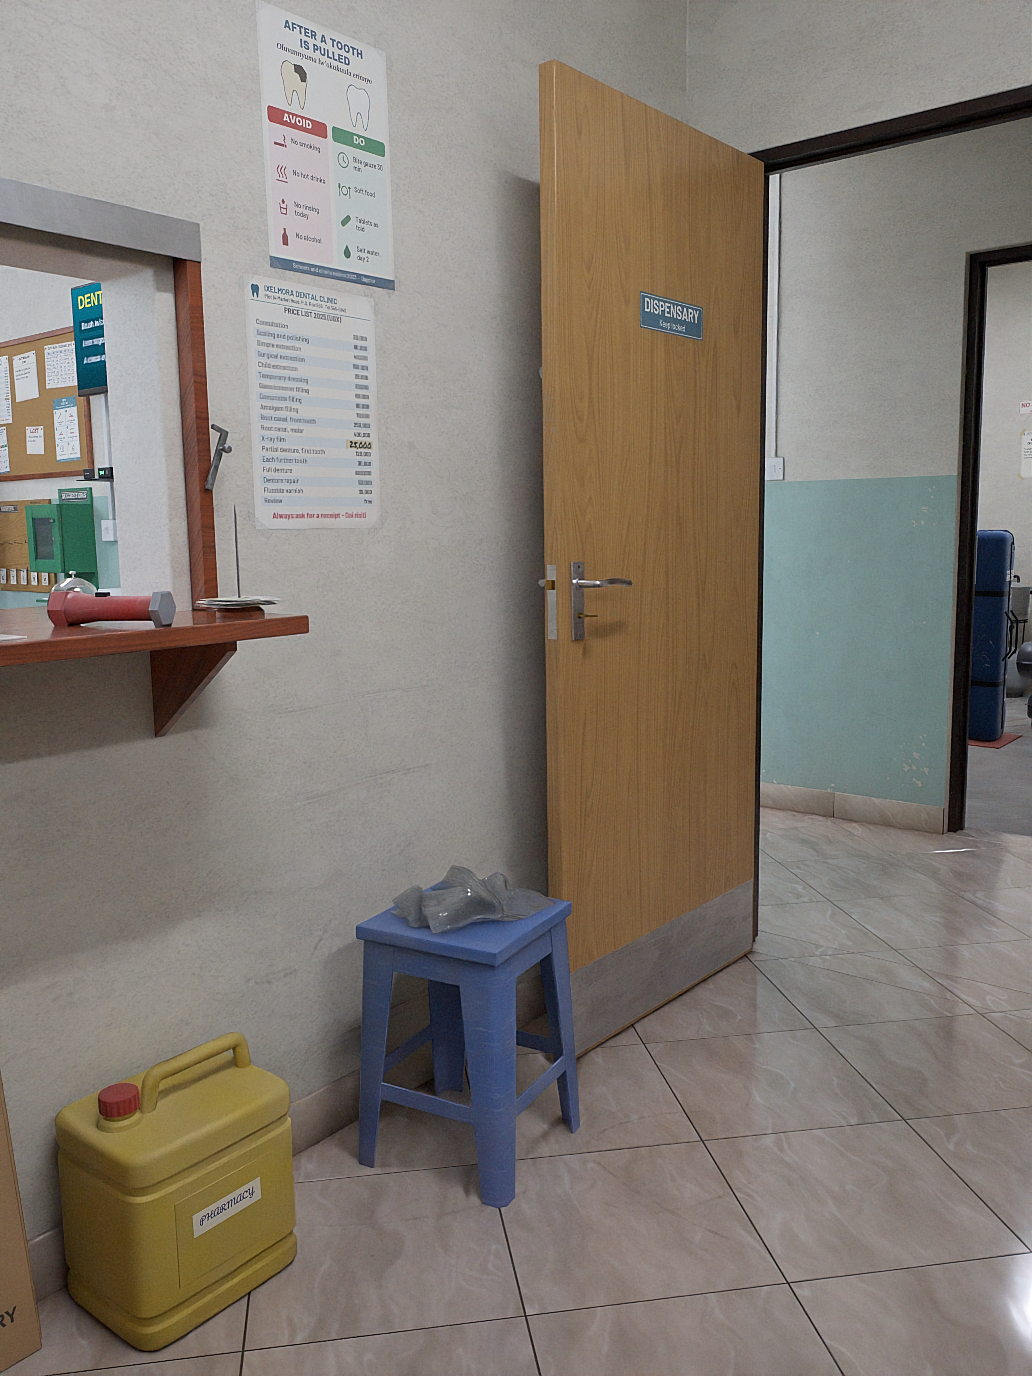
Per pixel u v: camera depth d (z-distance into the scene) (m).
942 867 3.734
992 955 2.977
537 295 2.455
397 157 2.102
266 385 1.907
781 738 4.494
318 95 1.945
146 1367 1.560
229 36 1.800
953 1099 2.243
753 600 2.870
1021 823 4.253
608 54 2.589
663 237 2.431
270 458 1.925
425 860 2.311
